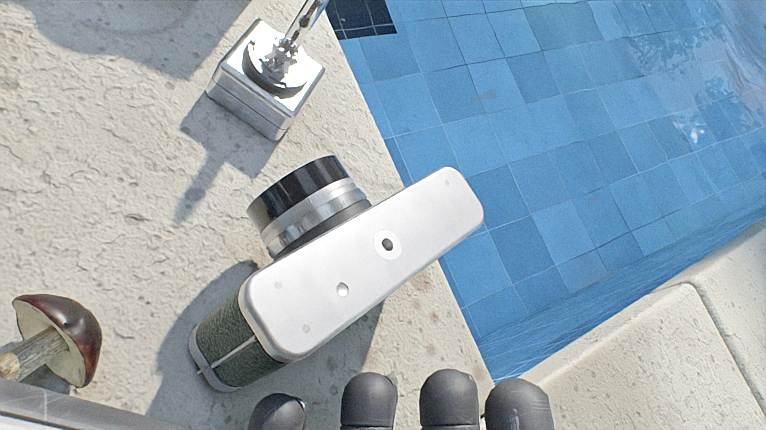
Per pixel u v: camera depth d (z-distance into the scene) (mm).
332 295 178
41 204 209
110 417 53
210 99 269
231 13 298
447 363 284
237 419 217
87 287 207
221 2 298
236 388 206
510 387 157
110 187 226
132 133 240
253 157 269
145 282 219
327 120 305
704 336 429
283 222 203
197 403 211
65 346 178
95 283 209
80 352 169
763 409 440
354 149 308
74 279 205
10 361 166
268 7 315
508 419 152
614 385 348
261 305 164
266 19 311
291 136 287
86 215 217
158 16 272
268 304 165
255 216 210
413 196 216
